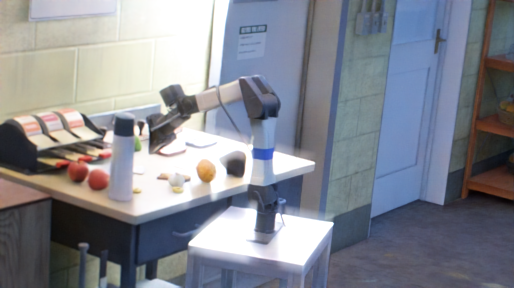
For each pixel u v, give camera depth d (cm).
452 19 657.1
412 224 637.7
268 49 503.7
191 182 344.6
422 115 666.6
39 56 356.7
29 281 298.2
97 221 317.3
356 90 552.4
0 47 340.8
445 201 686.1
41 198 294.8
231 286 348.8
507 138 755.9
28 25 349.1
